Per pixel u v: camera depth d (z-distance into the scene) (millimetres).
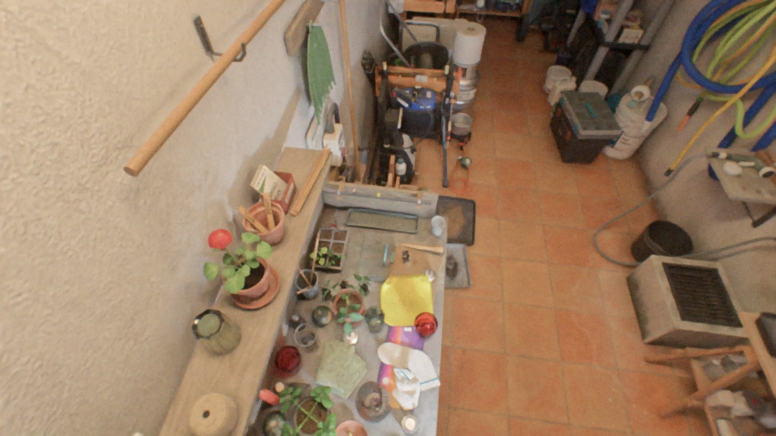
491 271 2363
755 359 1346
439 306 1337
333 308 1240
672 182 2539
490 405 1884
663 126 2708
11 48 369
